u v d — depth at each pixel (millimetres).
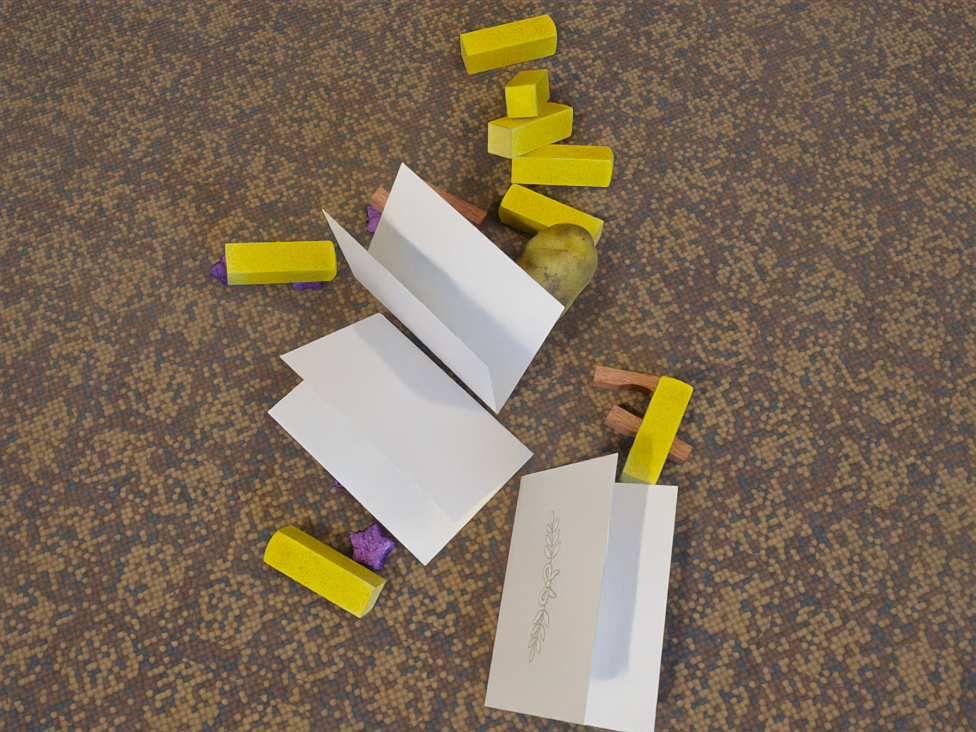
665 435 565
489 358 593
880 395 607
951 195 661
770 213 658
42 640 560
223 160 683
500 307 570
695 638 553
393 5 734
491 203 666
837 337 623
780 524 577
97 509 589
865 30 716
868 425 600
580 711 458
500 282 562
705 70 705
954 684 541
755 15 723
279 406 592
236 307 639
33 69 717
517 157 645
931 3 724
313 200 669
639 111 692
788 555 570
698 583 565
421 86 704
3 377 623
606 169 647
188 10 736
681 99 696
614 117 691
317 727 539
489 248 557
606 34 719
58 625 563
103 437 607
